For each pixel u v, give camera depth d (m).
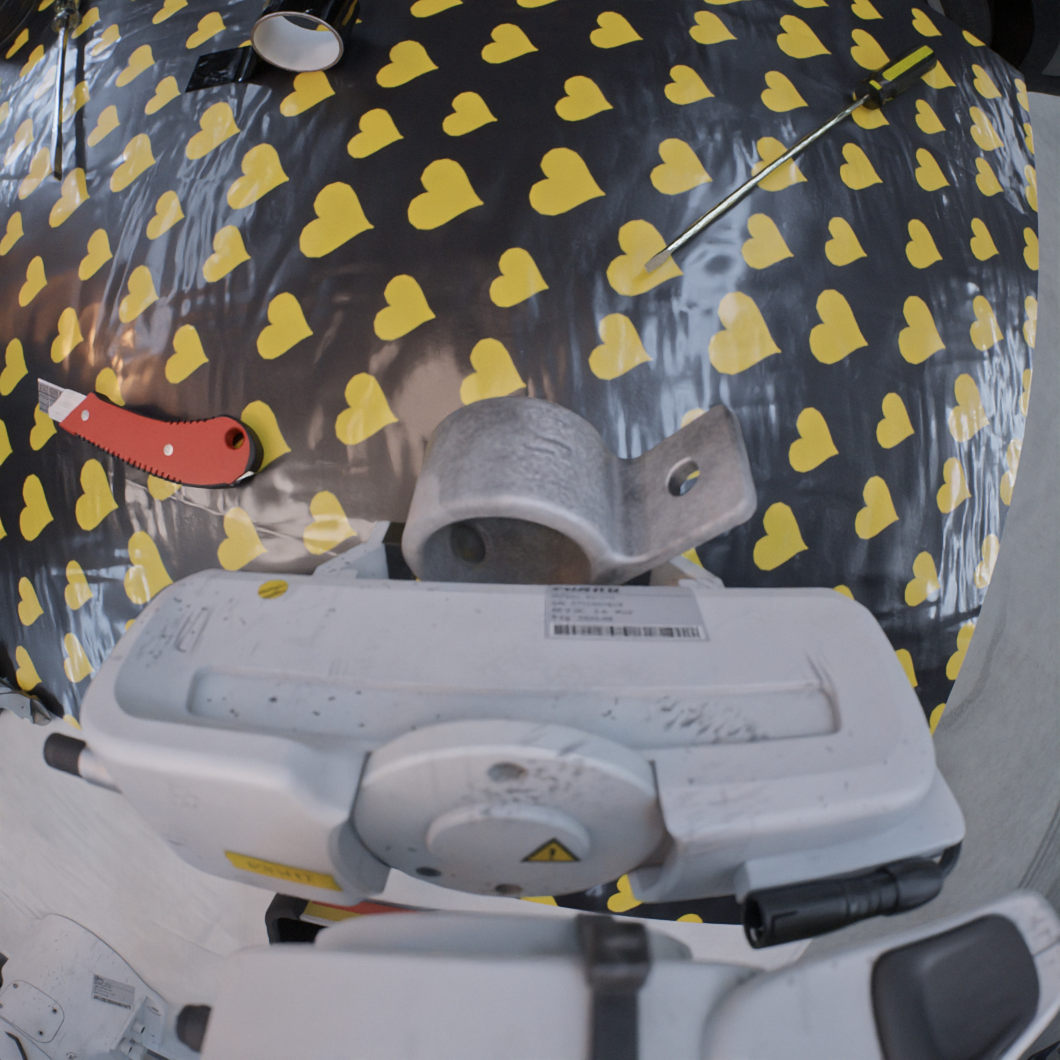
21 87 0.227
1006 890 1.265
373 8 0.243
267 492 0.275
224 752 0.076
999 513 0.288
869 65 0.253
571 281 0.268
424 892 0.304
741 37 0.251
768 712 0.106
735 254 0.268
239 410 0.270
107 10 0.224
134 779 0.077
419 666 0.113
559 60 0.252
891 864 0.082
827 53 0.252
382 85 0.251
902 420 0.280
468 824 0.087
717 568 0.286
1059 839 1.256
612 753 0.085
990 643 1.140
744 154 0.262
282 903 0.270
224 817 0.080
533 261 0.266
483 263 0.266
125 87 0.239
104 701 0.084
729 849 0.084
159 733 0.078
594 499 0.151
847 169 0.263
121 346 0.262
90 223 0.251
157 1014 0.313
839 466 0.282
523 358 0.272
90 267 0.255
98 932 0.309
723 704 0.109
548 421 0.155
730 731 0.102
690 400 0.276
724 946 0.318
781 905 0.076
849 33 0.250
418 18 0.245
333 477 0.275
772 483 0.282
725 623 0.128
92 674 0.282
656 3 0.247
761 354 0.274
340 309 0.266
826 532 0.286
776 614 0.131
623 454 0.278
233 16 0.237
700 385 0.275
